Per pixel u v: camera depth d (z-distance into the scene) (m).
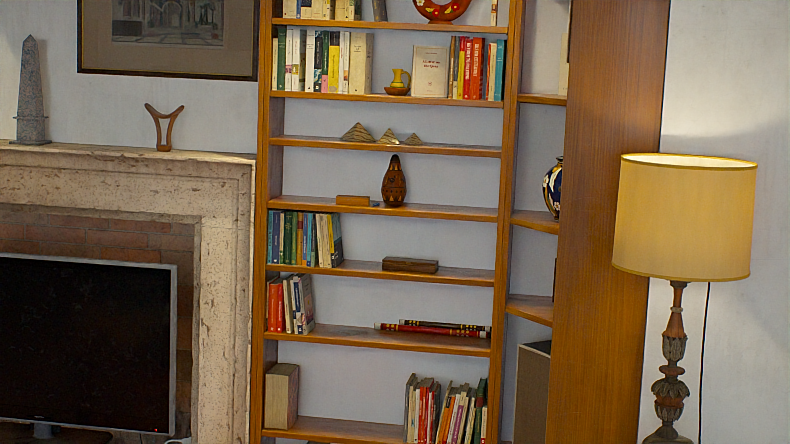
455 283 3.846
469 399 3.990
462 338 4.019
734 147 2.579
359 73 3.821
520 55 3.767
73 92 4.191
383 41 3.971
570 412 2.739
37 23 4.177
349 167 4.052
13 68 4.216
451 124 3.973
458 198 4.004
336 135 4.044
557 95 3.783
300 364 4.183
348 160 4.050
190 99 4.122
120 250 4.610
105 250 4.621
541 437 3.745
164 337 3.974
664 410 2.457
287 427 4.032
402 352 4.114
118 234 4.602
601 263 2.678
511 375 4.060
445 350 3.884
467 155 3.780
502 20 3.896
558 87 3.792
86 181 4.048
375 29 3.970
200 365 4.072
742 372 2.645
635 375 2.701
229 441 4.094
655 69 2.598
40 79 4.126
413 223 4.043
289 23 3.816
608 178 2.648
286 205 3.903
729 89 2.563
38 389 4.083
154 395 4.013
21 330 4.061
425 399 3.936
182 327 4.614
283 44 3.846
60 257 4.003
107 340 4.013
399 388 4.134
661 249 2.311
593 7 2.601
